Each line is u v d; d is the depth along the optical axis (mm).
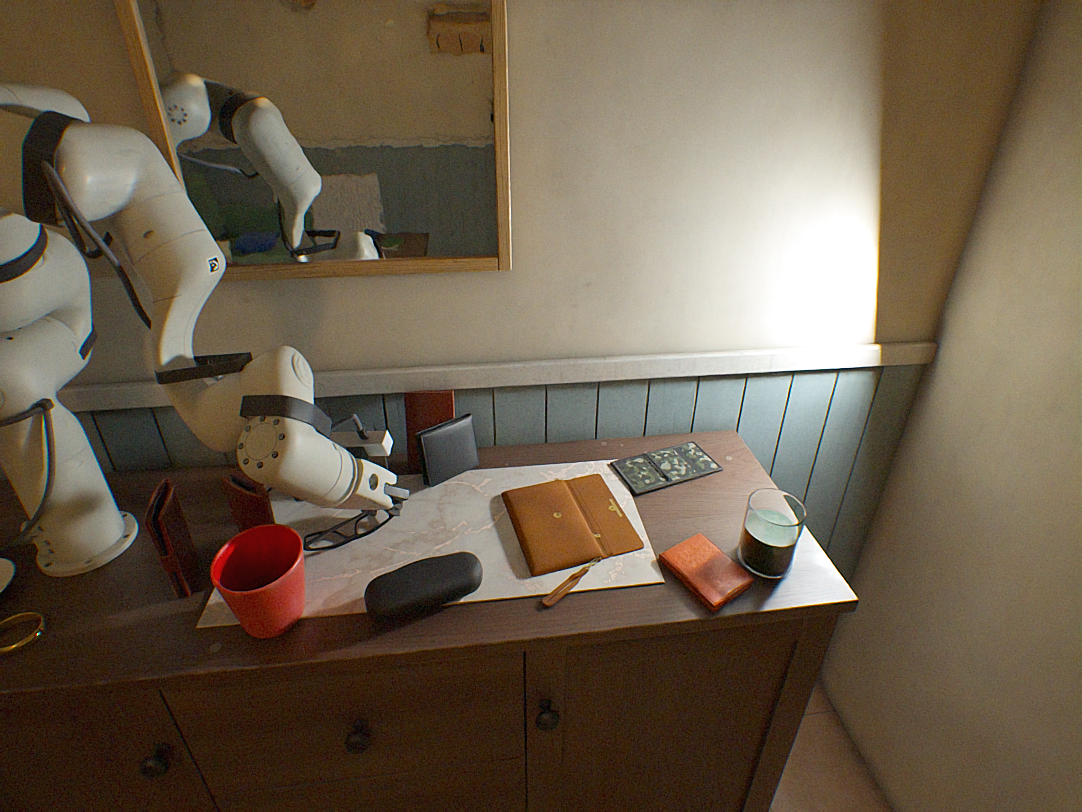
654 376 1035
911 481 1176
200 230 595
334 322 929
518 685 759
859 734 1384
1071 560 850
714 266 971
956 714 1083
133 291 584
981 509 1007
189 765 748
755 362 1049
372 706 740
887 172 934
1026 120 884
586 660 754
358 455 784
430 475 929
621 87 824
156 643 689
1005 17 845
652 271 961
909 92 879
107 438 962
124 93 746
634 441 1078
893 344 1082
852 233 976
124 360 911
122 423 953
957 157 937
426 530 862
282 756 764
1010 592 957
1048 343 870
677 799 970
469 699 759
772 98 857
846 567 1365
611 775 906
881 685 1296
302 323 923
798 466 1196
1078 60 796
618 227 919
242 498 741
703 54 817
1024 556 928
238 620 682
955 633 1078
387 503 777
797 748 1396
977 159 943
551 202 887
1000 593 976
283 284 890
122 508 901
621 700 817
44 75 725
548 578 783
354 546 832
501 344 986
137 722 698
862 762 1366
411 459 985
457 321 956
